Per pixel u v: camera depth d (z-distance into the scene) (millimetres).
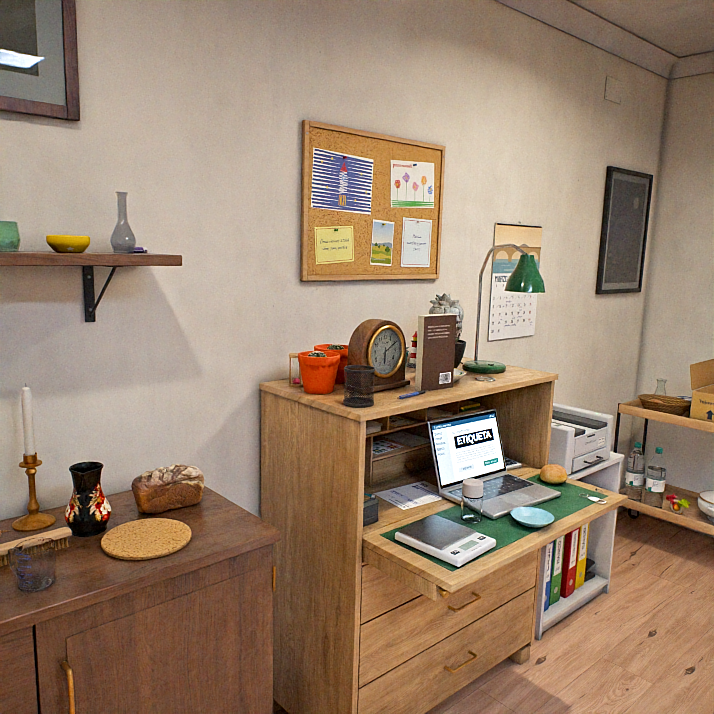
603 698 2182
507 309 2737
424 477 2136
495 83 2481
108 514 1444
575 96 2859
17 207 1442
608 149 3114
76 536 1424
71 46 1446
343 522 1696
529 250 2782
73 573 1266
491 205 2573
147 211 1641
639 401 3426
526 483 2055
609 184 3122
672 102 3418
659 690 2230
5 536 1414
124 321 1642
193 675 1392
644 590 2893
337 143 1999
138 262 1420
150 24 1579
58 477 1588
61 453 1584
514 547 1651
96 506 1421
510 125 2580
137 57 1569
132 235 1624
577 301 3125
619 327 3456
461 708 2116
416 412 2203
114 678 1268
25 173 1443
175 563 1316
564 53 2756
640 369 3680
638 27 2894
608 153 3119
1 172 1411
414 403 1725
